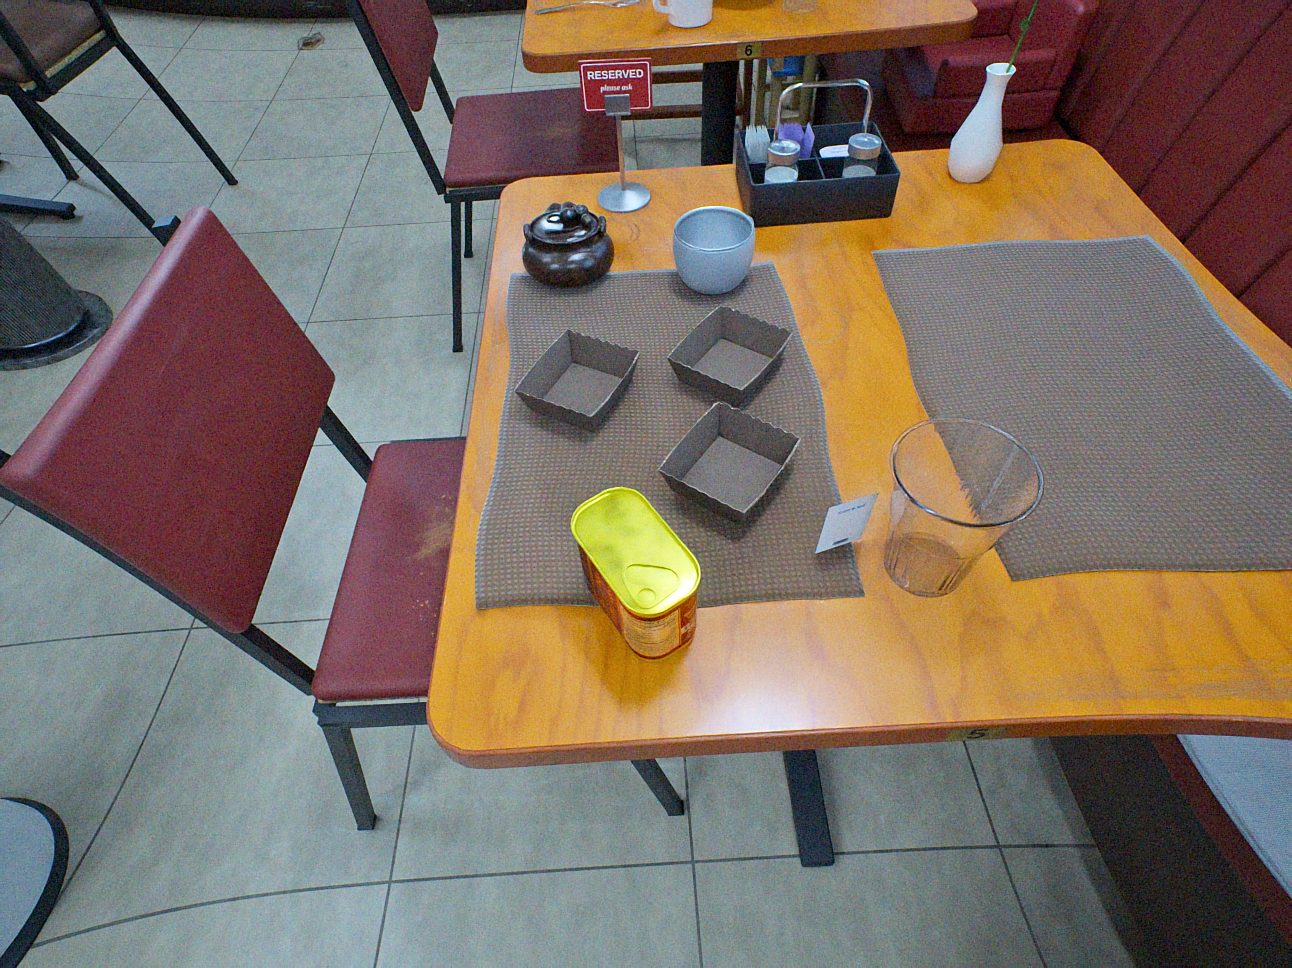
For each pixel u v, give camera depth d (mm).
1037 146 978
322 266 2187
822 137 942
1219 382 690
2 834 1125
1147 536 587
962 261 825
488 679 539
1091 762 1028
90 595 1494
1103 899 1093
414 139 1542
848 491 633
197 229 779
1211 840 847
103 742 1304
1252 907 823
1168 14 1387
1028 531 594
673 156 2507
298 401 896
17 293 1868
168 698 1346
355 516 1590
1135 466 634
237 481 770
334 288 2115
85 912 1154
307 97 2912
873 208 879
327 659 878
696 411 699
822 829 1124
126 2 3402
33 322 1927
